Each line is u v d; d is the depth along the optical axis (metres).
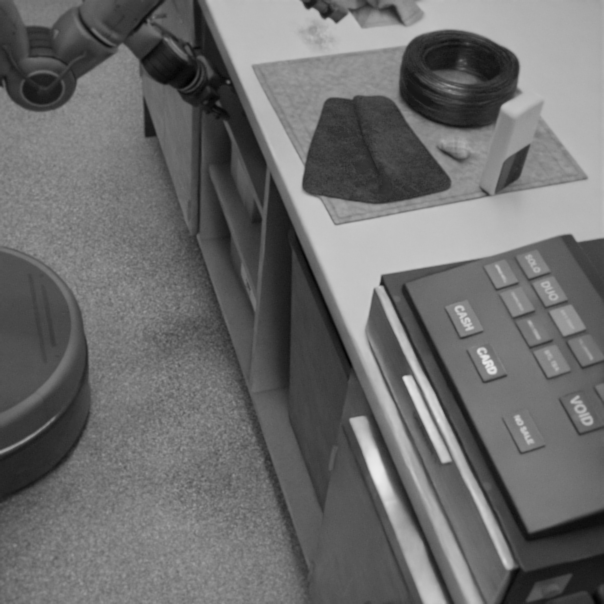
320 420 1.836
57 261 2.573
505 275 1.225
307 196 1.507
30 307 2.123
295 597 2.026
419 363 1.188
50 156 2.831
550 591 1.047
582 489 1.048
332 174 1.533
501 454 1.083
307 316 1.772
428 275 1.244
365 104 1.636
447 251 1.453
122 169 2.819
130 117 2.969
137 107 3.002
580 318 1.178
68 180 2.773
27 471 2.077
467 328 1.184
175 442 2.244
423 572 1.189
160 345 2.420
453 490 1.121
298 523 1.964
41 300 2.138
